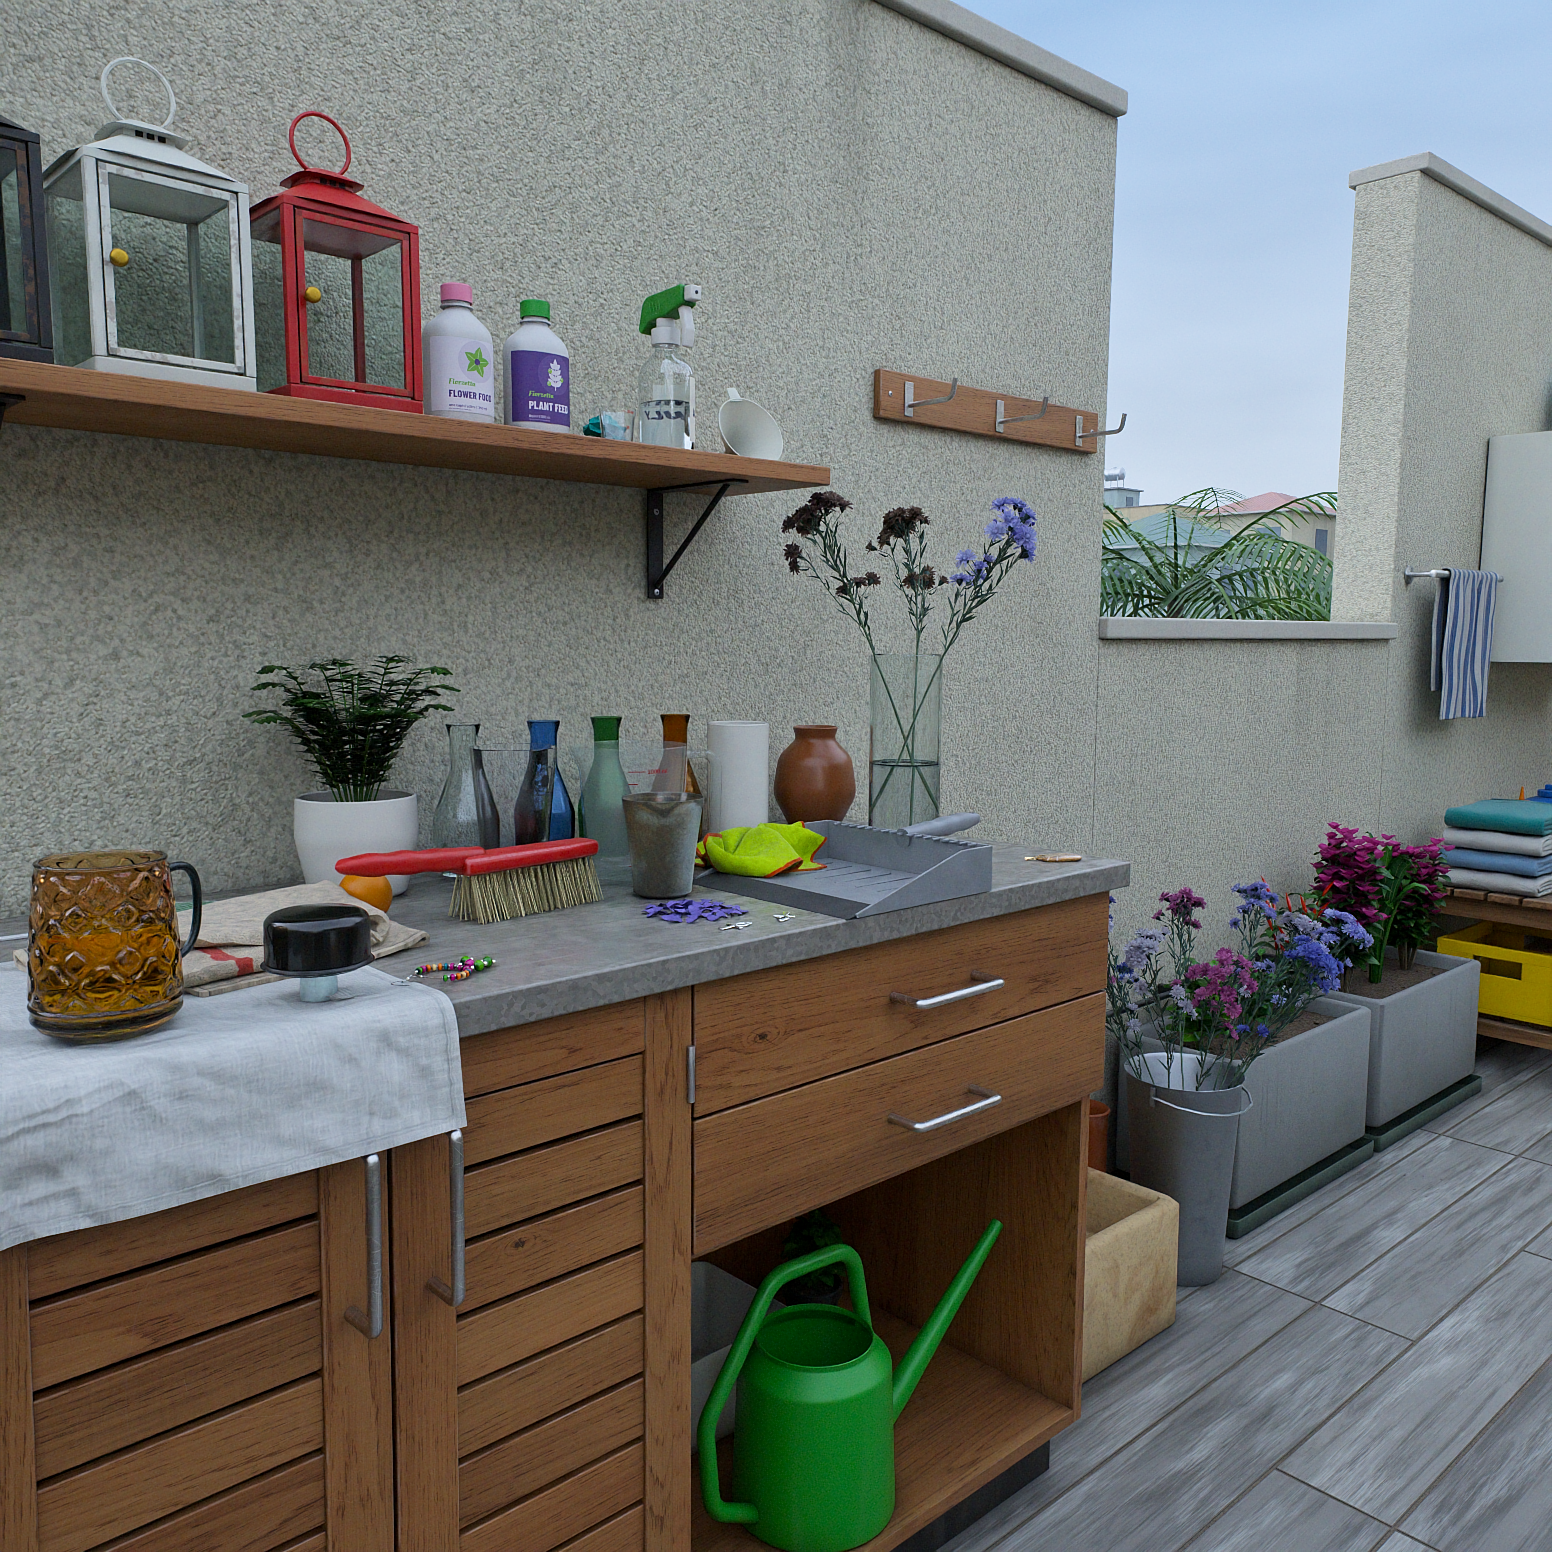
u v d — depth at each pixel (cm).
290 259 117.4
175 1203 81.1
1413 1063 283.6
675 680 172.4
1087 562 233.6
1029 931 145.4
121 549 125.6
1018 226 212.6
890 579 199.0
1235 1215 241.3
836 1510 136.8
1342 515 329.0
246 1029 86.7
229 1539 89.3
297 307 118.5
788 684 186.4
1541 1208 247.3
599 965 104.8
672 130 164.9
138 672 127.5
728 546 176.7
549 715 159.6
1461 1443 175.5
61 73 119.2
